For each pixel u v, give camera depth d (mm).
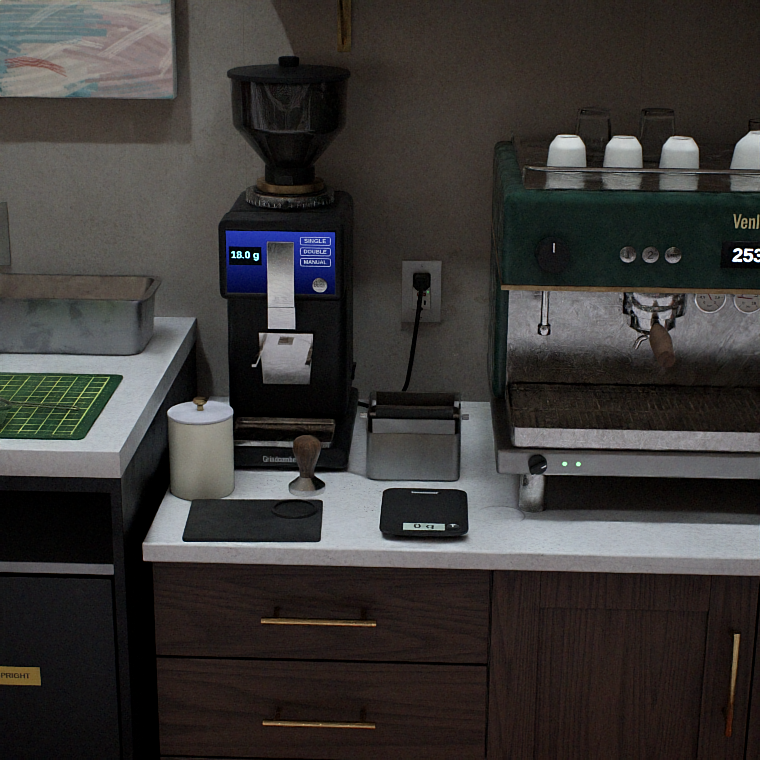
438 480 2435
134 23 2594
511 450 2251
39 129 2700
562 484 2430
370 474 2437
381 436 2415
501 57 2631
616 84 2638
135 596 2278
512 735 2312
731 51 2613
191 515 2283
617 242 2179
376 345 2797
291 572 2243
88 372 2473
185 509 2320
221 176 2713
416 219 2723
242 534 2217
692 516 2311
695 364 2425
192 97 2672
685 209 2160
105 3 2586
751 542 2220
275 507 2315
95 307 2529
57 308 2533
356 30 2627
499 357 2437
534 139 2672
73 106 2685
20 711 2294
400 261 2748
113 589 2234
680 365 2426
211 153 2701
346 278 2492
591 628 2261
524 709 2298
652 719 2304
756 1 2587
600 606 2241
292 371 2543
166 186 2722
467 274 2750
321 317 2520
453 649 2272
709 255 2179
